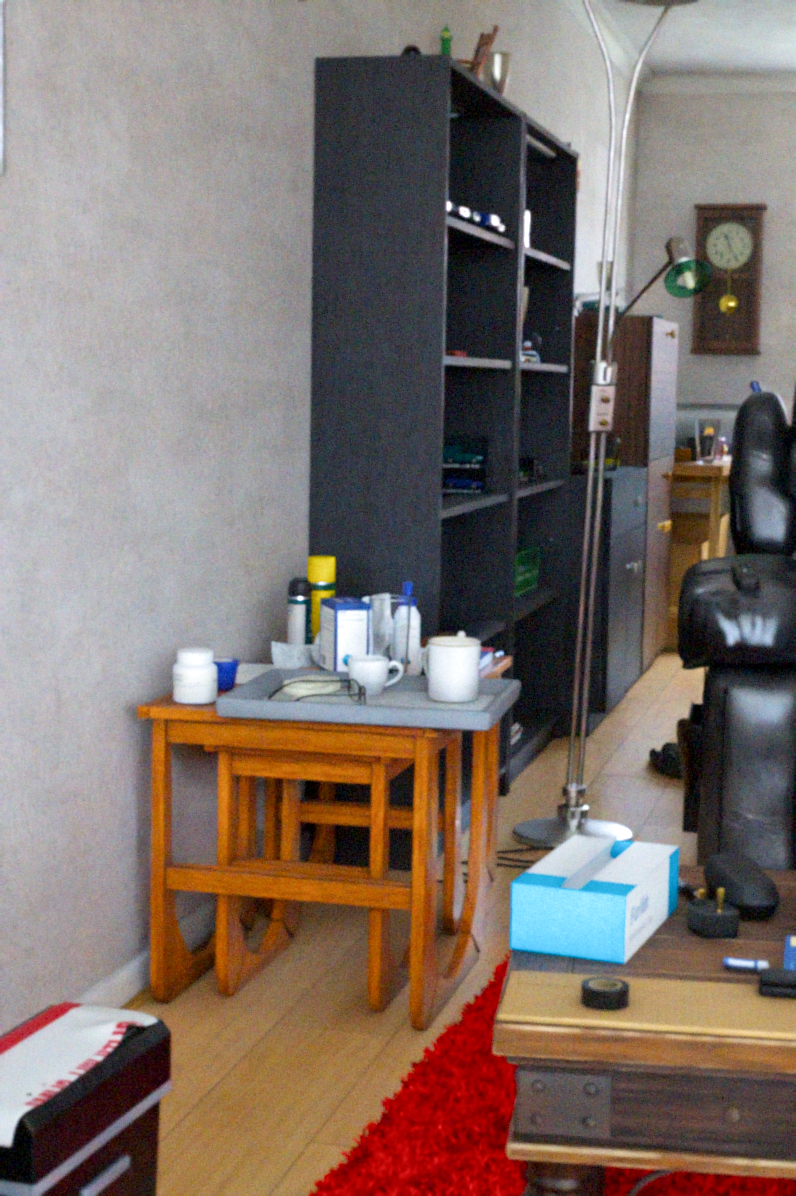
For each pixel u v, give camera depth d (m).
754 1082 1.738
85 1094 1.950
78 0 2.761
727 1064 1.715
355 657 3.147
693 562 7.318
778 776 3.559
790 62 8.083
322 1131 2.599
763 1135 1.742
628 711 6.018
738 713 3.558
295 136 3.770
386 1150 2.466
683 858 4.147
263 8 3.549
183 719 3.002
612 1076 1.754
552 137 4.960
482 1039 2.880
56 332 2.740
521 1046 1.737
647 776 5.016
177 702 3.062
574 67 6.865
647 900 2.009
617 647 5.706
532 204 5.388
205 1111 2.662
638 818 4.524
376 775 3.024
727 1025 1.727
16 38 2.576
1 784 2.634
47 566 2.746
